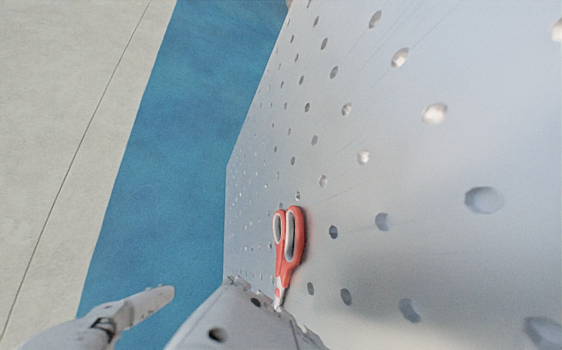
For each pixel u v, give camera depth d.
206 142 0.949
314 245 0.179
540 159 0.060
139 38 1.051
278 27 1.933
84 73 0.822
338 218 0.152
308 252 0.187
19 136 0.623
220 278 0.715
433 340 0.084
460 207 0.081
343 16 0.169
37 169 0.609
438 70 0.093
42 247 0.538
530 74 0.064
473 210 0.078
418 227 0.096
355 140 0.143
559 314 0.053
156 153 0.813
